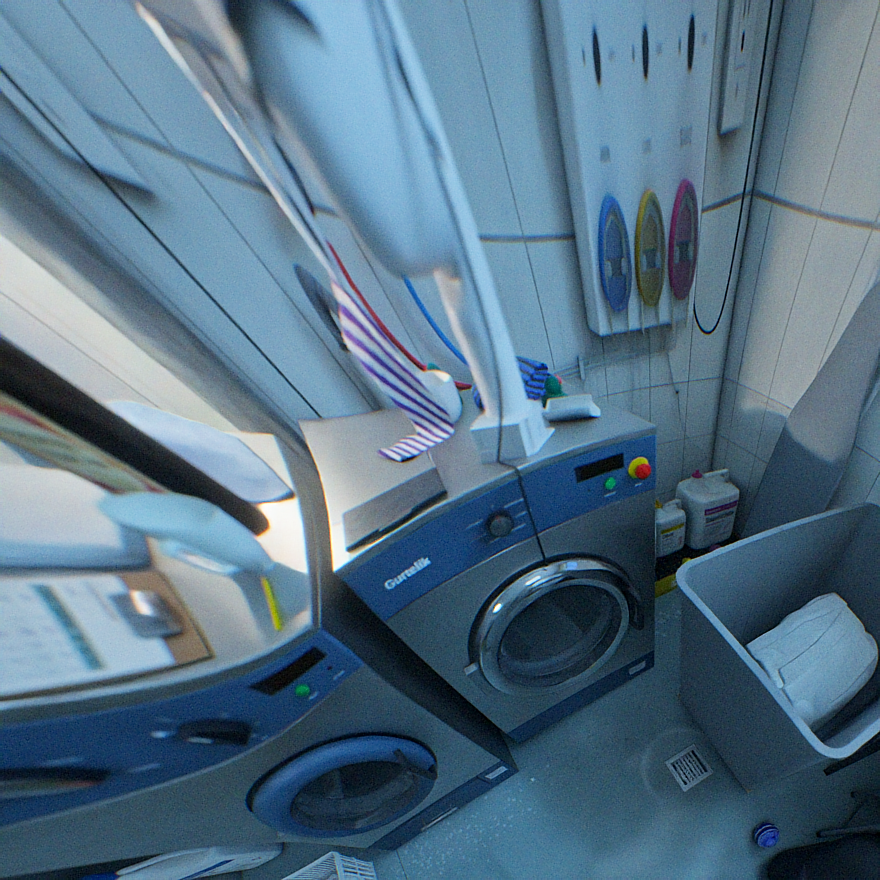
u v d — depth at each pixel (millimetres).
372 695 592
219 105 385
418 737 799
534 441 493
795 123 714
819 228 708
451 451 544
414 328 636
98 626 369
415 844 1272
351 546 429
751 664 671
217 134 530
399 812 945
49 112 507
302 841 758
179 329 544
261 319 586
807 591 1233
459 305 340
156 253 552
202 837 558
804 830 1315
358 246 581
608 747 1427
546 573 721
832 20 666
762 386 972
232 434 564
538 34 585
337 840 884
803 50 696
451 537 534
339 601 494
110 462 382
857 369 670
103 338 576
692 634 862
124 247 548
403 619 612
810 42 688
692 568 772
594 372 862
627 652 1288
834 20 664
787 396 927
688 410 1172
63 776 382
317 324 600
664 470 1447
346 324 463
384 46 281
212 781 473
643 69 598
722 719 1023
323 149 270
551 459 513
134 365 589
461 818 1316
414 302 621
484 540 586
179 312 573
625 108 601
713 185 744
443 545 537
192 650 361
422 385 503
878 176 640
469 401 654
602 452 554
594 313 710
